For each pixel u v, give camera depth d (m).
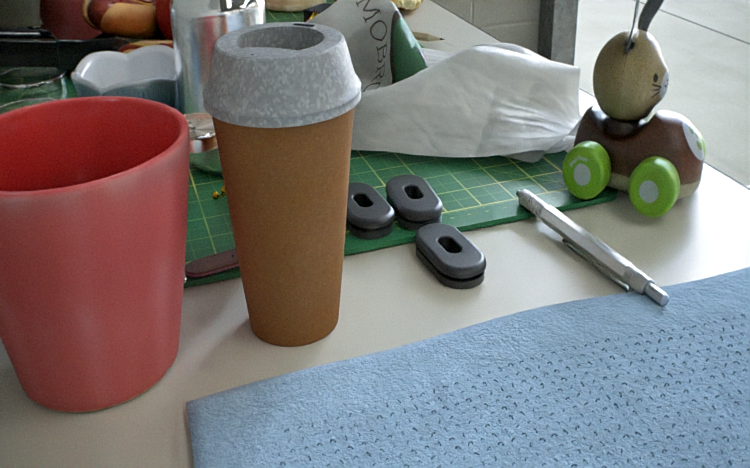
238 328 0.432
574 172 0.539
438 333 0.425
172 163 0.356
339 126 0.380
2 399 0.385
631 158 0.534
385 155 0.615
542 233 0.516
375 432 0.355
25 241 0.328
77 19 0.895
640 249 0.496
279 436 0.353
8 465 0.348
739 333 0.413
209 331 0.430
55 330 0.350
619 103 0.531
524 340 0.409
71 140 0.414
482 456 0.342
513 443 0.348
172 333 0.393
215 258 0.479
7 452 0.355
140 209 0.345
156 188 0.349
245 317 0.441
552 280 0.468
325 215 0.393
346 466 0.338
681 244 0.501
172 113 0.396
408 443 0.348
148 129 0.410
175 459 0.349
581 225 0.524
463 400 0.372
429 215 0.508
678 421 0.358
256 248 0.395
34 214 0.323
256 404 0.370
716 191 0.563
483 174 0.583
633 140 0.534
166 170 0.353
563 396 0.374
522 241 0.507
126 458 0.350
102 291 0.348
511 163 0.598
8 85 0.739
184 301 0.455
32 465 0.348
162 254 0.366
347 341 0.420
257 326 0.420
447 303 0.449
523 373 0.388
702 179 0.580
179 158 0.362
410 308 0.446
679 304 0.434
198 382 0.394
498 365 0.393
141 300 0.363
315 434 0.354
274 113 0.359
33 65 0.759
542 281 0.467
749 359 0.395
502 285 0.464
